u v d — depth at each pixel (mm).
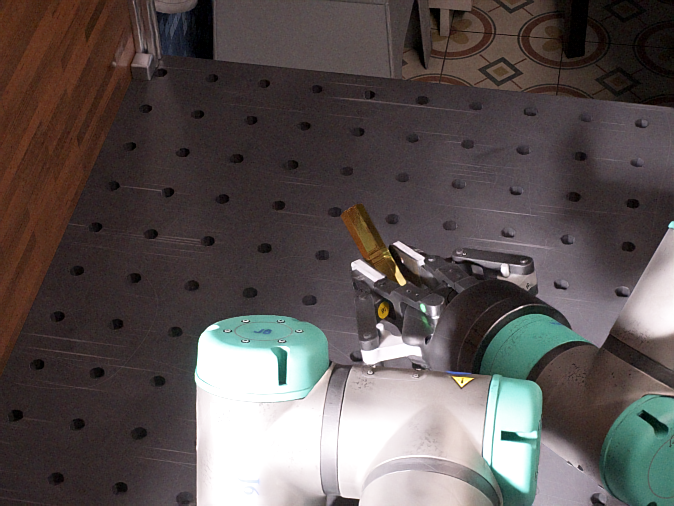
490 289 979
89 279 1382
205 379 764
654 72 2805
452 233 1403
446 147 1478
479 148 1476
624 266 1370
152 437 1264
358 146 1483
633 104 1509
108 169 1475
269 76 1555
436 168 1460
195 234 1414
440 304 1010
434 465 726
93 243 1411
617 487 858
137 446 1259
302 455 755
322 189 1447
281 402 753
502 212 1419
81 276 1385
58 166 1387
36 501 1227
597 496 1217
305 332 775
